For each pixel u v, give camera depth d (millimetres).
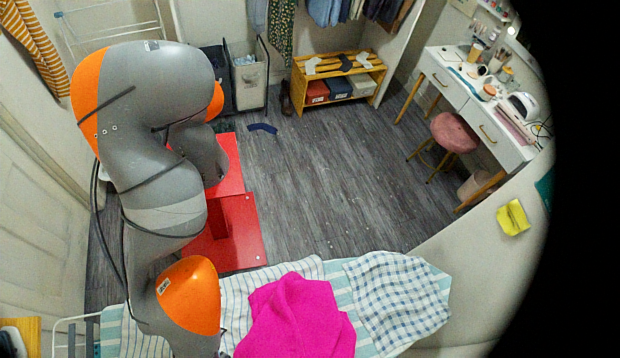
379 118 2349
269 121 2352
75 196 1662
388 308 737
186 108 396
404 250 1671
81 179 1633
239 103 2231
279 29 1807
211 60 2143
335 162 2084
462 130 1651
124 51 357
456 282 791
